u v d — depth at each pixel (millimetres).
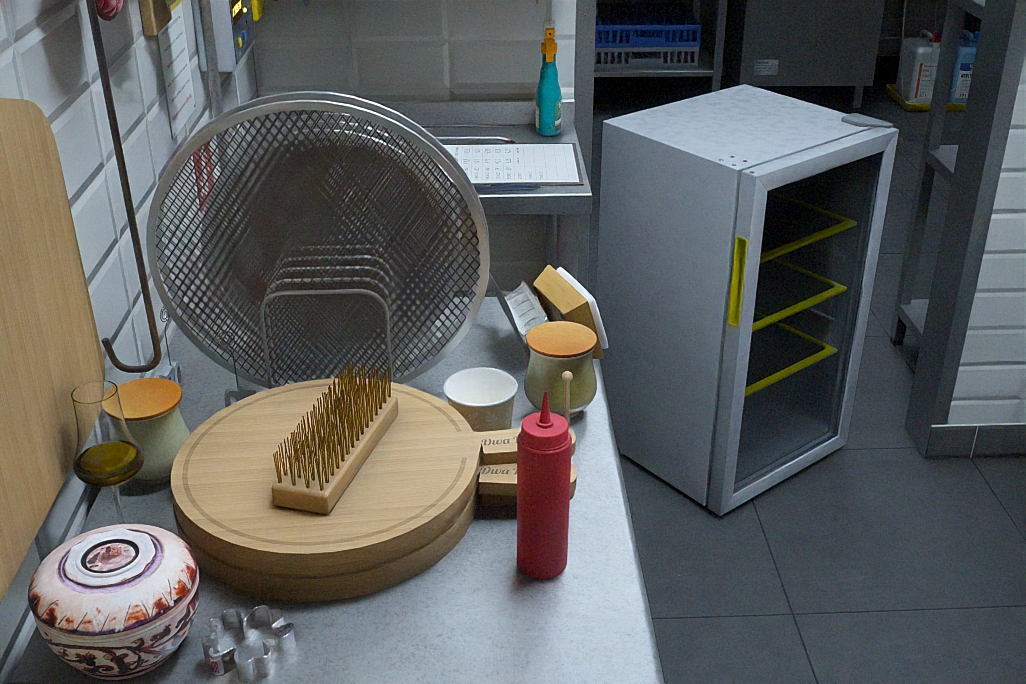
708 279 2419
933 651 2264
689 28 5201
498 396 1409
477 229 1303
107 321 1368
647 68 5280
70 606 969
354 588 1116
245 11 1916
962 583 2443
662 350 2611
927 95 5431
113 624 965
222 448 1237
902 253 3966
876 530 2606
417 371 1410
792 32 5135
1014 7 2318
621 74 5233
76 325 1146
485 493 1217
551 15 2289
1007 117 2429
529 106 2349
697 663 2239
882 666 2228
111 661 983
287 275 1327
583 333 1391
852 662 2239
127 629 969
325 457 1177
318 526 1117
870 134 2454
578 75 2350
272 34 2285
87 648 971
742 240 2320
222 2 1791
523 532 1125
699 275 2438
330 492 1129
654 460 2761
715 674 2213
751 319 2402
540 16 2289
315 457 1141
